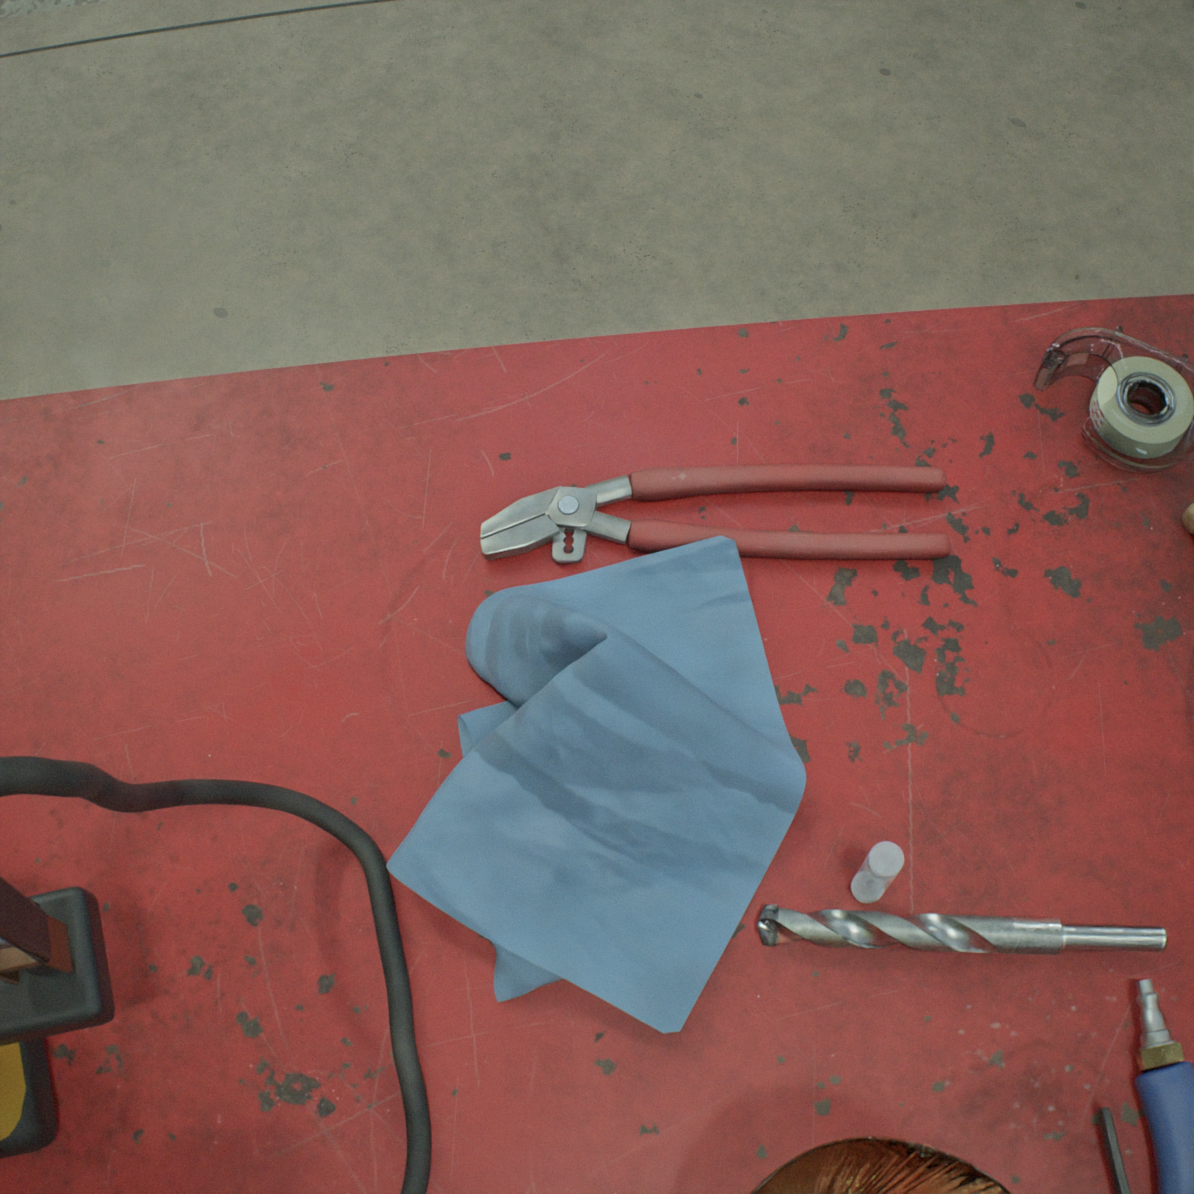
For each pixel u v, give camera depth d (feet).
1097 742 2.422
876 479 2.590
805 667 2.507
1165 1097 2.120
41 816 2.486
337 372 2.792
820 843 2.389
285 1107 2.274
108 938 2.397
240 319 6.389
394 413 2.748
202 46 7.056
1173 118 6.537
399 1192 2.213
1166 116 6.543
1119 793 2.385
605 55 6.850
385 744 2.501
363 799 2.466
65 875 2.443
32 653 2.606
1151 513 2.576
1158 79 6.634
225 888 2.419
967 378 2.704
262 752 2.508
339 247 6.503
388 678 2.546
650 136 6.639
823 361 2.736
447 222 6.518
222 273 6.493
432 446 2.716
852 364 2.730
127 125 6.886
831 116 6.629
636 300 6.294
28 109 6.985
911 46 6.775
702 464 2.668
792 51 6.797
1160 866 2.333
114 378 6.316
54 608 2.638
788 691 2.493
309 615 2.601
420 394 2.761
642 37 6.883
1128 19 6.792
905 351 2.734
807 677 2.500
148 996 2.355
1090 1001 2.257
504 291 6.353
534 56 6.875
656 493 2.610
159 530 2.686
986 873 2.350
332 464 2.715
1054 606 2.520
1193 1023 2.230
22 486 2.742
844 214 6.408
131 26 7.155
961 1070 2.232
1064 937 2.250
